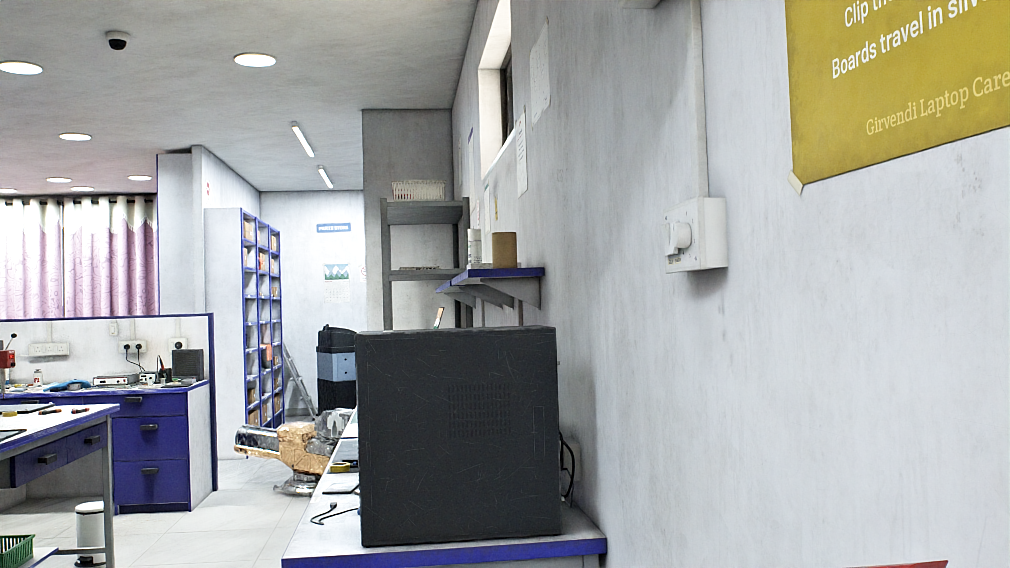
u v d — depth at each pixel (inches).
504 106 151.18
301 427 214.01
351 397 321.36
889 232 24.50
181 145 266.14
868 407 25.88
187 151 276.38
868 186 25.56
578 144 67.63
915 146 23.00
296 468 213.53
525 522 61.56
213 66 182.03
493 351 61.68
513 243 85.65
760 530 34.22
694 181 39.59
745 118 34.69
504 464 61.50
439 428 60.97
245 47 169.84
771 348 32.84
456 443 61.10
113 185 341.65
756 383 34.35
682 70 42.25
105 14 147.21
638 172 50.74
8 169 295.16
